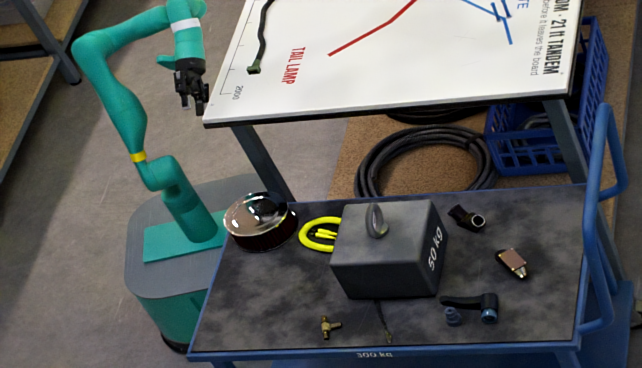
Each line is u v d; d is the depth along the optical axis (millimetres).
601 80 4616
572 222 3808
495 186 4500
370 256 3715
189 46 4074
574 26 3872
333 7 4218
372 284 3768
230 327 3893
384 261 3693
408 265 3682
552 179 4454
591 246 3316
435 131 4700
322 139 5206
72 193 5388
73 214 5306
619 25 4843
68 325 4926
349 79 3980
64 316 4961
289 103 3982
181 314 4531
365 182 4628
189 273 4506
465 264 3813
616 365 3995
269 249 4041
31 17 5580
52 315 4980
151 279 4534
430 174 4615
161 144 5437
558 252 3752
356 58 4033
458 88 3832
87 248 5161
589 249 3320
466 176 4565
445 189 4552
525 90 3756
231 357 3840
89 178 5419
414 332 3705
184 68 4058
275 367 4329
